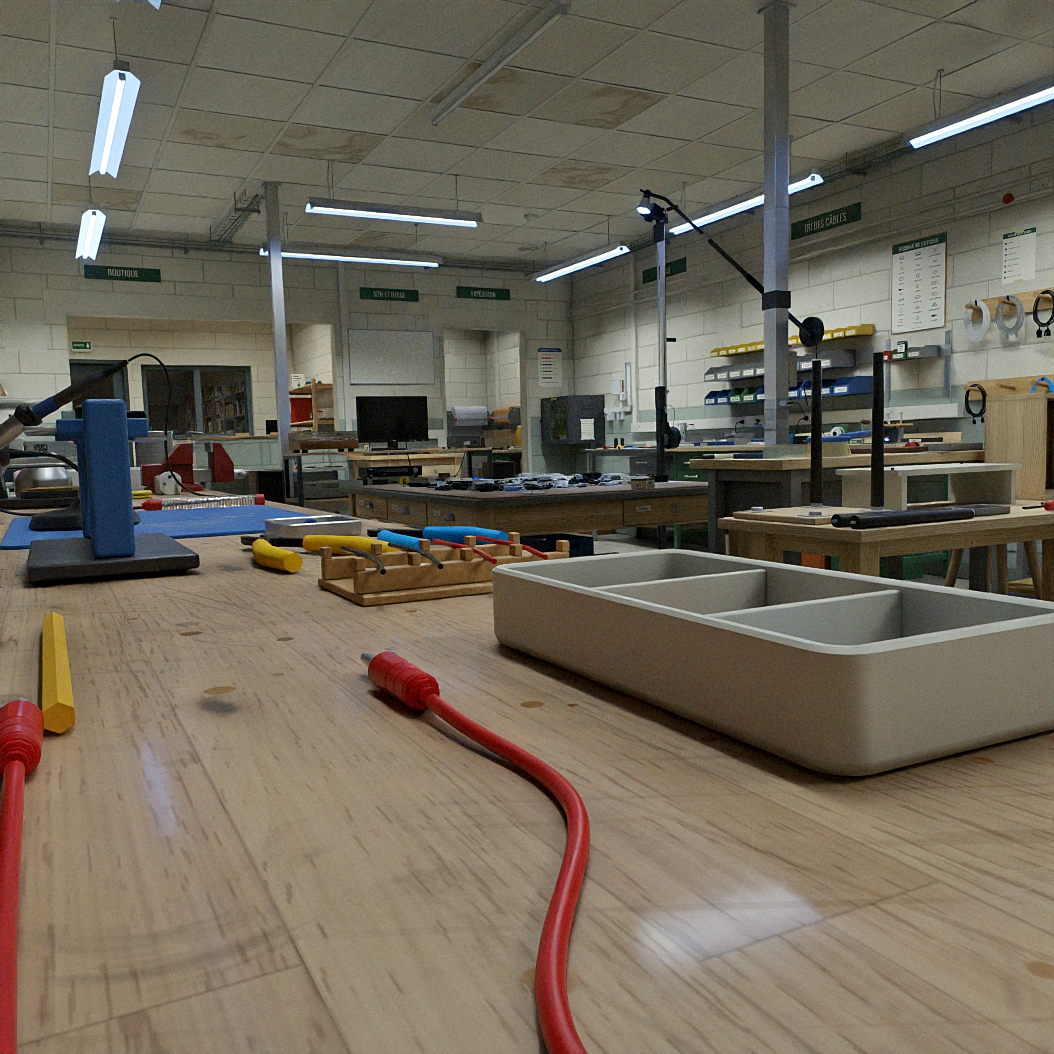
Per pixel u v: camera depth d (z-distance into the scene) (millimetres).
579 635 245
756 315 7701
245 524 783
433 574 394
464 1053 98
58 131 5612
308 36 4411
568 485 4648
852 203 6739
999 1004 104
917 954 114
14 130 5581
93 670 277
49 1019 106
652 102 5387
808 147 6318
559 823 155
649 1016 103
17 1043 102
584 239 8931
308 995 109
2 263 7835
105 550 477
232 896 133
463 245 9043
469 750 194
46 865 146
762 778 173
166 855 148
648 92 5226
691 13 4290
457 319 9709
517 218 8029
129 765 191
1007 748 186
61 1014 107
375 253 7960
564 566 306
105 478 475
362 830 155
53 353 8048
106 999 109
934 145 6111
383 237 8605
